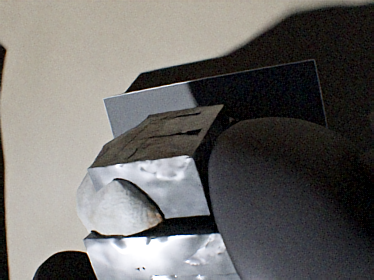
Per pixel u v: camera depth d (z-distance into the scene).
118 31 0.099
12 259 0.134
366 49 0.083
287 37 0.088
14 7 0.106
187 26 0.094
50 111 0.111
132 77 0.101
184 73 0.097
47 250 0.127
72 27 0.102
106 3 0.098
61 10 0.102
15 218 0.127
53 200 0.120
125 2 0.096
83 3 0.100
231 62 0.093
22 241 0.129
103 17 0.099
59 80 0.108
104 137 0.108
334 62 0.086
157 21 0.095
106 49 0.101
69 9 0.101
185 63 0.096
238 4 0.089
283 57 0.089
